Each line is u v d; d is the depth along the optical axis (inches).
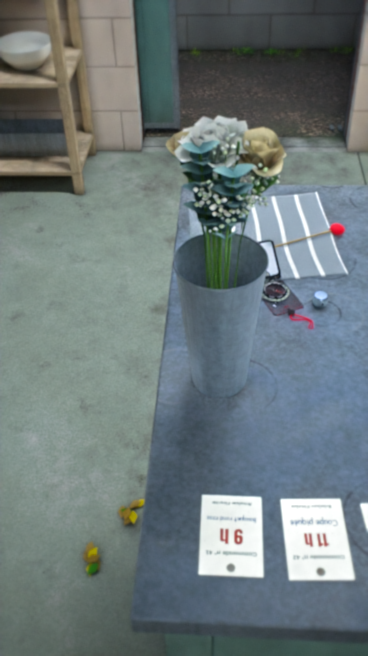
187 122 139.16
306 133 134.11
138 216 114.49
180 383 38.88
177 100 130.74
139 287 100.73
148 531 32.06
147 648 62.53
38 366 89.45
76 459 78.32
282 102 144.52
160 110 132.35
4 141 119.07
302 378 38.87
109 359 89.98
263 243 44.94
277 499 33.11
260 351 40.56
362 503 32.80
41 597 66.40
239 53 164.24
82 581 67.47
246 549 31.16
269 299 43.75
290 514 32.41
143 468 77.11
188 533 31.92
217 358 35.30
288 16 160.30
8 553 69.94
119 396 85.16
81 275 103.27
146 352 90.72
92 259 106.12
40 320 96.07
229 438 35.91
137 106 124.54
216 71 157.44
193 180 30.22
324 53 163.19
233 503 32.95
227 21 161.97
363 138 126.00
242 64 159.93
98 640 63.20
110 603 65.74
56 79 105.72
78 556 69.45
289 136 133.55
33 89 123.58
